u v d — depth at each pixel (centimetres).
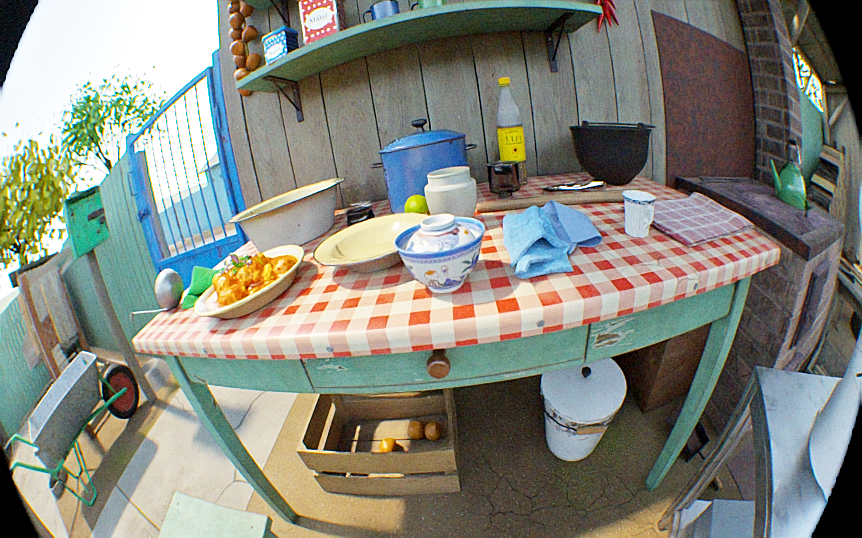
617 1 61.5
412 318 31.9
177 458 89.9
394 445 94.6
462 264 31.6
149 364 150.1
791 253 26.9
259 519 37.3
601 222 45.6
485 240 47.8
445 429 101.9
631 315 34.1
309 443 81.5
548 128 84.2
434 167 64.4
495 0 53.4
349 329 32.2
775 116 42.7
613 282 29.3
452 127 87.0
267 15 72.4
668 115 74.1
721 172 76.7
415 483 77.2
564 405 70.1
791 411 11.9
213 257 123.8
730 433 27.1
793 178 33.6
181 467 85.7
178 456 91.1
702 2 47.6
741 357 49.4
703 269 25.7
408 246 34.9
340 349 32.5
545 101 80.9
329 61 74.0
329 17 60.7
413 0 71.3
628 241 37.2
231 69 79.7
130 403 112.0
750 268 23.8
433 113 85.8
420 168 64.4
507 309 29.8
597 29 68.0
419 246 32.8
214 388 138.4
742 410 25.1
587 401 68.0
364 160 92.8
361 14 73.7
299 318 36.4
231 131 89.3
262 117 87.7
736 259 24.5
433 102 84.4
